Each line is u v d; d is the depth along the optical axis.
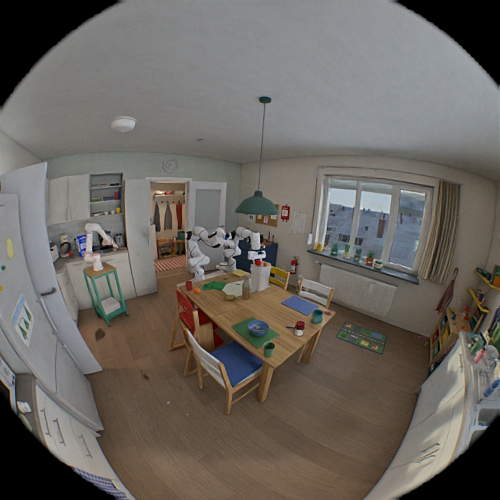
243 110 1.338
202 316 1.694
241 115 1.453
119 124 1.114
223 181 3.866
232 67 0.680
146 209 2.401
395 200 2.087
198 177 3.424
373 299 2.347
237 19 0.254
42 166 0.520
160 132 1.742
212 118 1.507
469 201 1.171
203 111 1.325
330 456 0.583
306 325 1.312
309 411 1.084
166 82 0.746
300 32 0.330
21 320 0.304
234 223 4.418
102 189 2.177
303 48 0.457
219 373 0.908
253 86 0.919
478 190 1.010
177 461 0.492
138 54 0.361
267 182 3.616
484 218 1.016
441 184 1.387
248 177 3.977
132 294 2.572
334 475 0.375
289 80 0.806
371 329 2.185
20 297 0.359
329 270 2.851
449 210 1.377
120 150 2.138
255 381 1.446
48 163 1.261
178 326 2.138
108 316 1.806
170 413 0.945
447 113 0.469
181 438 0.727
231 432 0.873
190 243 2.052
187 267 3.893
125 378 1.152
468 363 0.410
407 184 1.909
